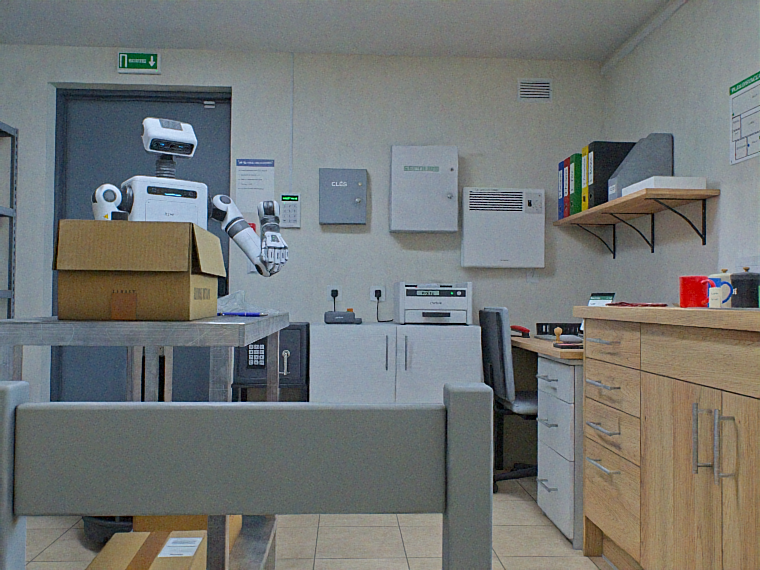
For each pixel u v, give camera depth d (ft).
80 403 1.667
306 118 12.066
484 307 11.157
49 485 1.638
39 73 11.842
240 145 11.995
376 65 12.153
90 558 7.677
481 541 1.663
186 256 4.356
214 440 1.661
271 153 12.020
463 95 12.222
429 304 10.784
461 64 12.233
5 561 1.609
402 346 10.599
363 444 1.679
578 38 11.320
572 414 8.128
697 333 5.401
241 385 10.781
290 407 1.674
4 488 1.609
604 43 11.528
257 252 8.552
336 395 10.529
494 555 7.884
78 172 12.413
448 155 11.679
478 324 12.143
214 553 4.112
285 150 12.034
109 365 12.364
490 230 11.910
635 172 9.618
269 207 7.643
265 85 12.042
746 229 7.914
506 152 12.240
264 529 6.820
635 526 6.506
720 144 8.484
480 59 12.253
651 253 10.365
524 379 12.164
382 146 12.126
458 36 11.284
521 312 12.188
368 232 12.078
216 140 12.556
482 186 12.203
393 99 12.155
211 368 4.136
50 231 12.040
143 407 1.655
